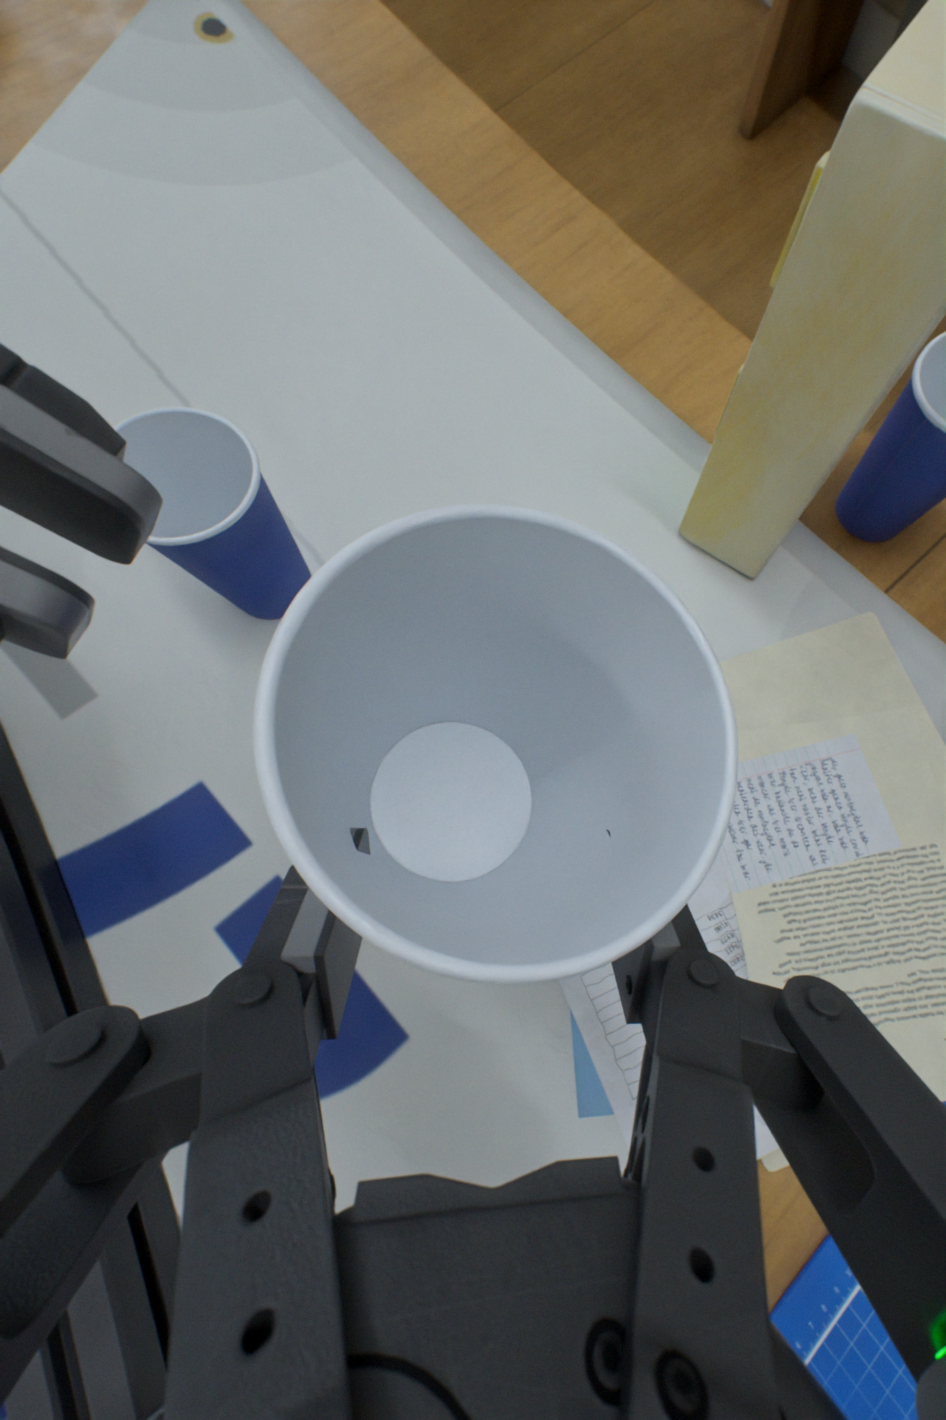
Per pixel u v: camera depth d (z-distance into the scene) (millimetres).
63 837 319
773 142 1396
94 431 78
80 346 404
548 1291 56
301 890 105
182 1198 279
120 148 450
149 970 303
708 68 1446
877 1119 73
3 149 443
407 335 422
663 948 97
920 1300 69
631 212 1327
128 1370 232
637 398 417
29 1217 73
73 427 77
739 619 373
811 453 279
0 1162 62
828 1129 90
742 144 1391
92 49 473
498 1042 301
